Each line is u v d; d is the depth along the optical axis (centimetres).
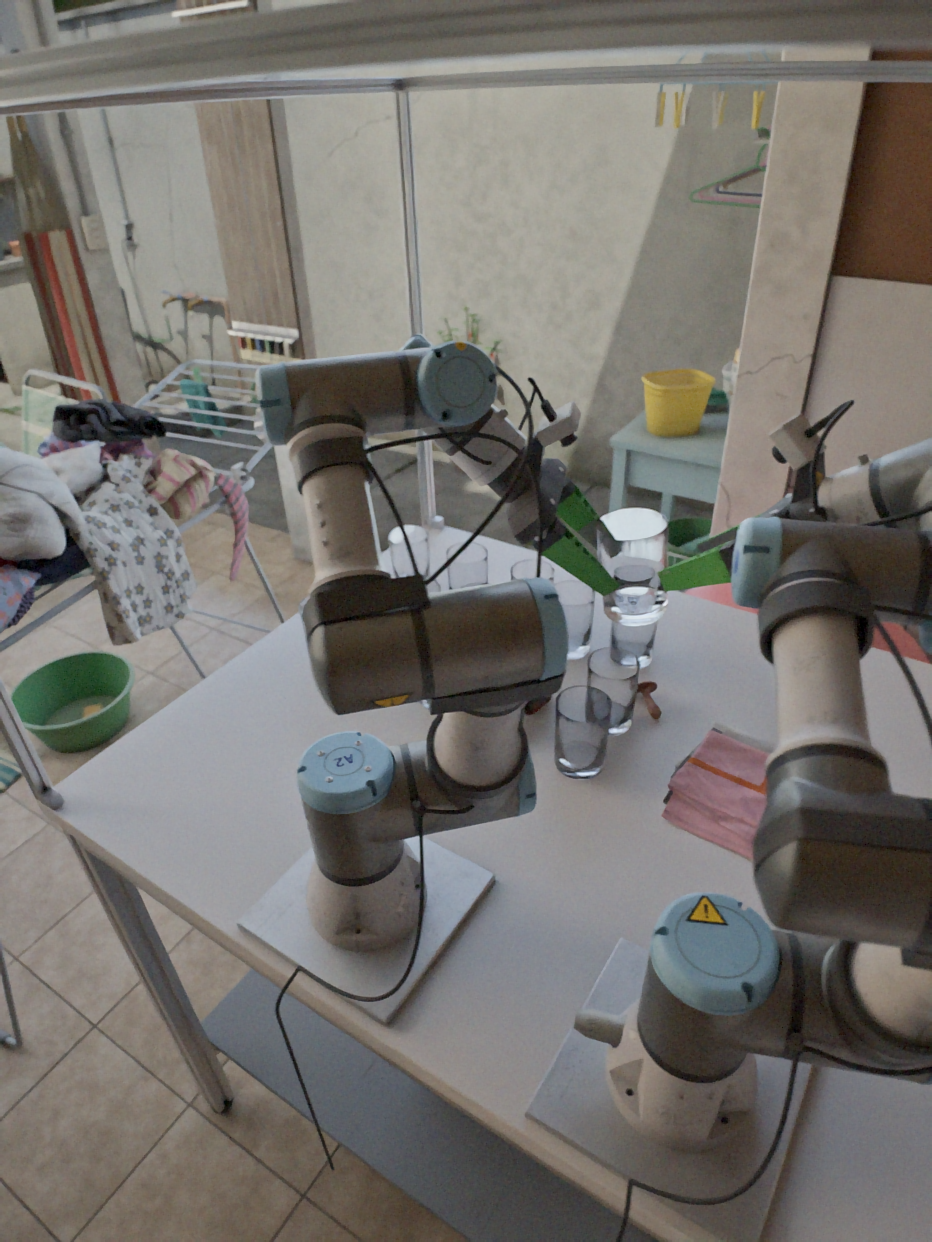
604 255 316.3
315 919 78.1
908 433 153.9
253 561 188.1
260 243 248.2
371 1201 134.0
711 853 87.2
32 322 518.4
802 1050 51.7
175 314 471.6
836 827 35.7
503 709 57.9
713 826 89.6
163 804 96.1
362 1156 119.8
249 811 94.7
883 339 147.9
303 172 372.2
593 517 78.5
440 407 58.4
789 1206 58.5
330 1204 133.7
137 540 149.0
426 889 81.5
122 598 144.7
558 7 21.7
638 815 92.2
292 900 82.8
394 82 110.1
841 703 41.9
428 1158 119.4
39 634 285.0
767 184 144.3
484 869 85.4
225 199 246.6
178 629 284.6
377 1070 131.0
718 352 311.7
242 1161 139.9
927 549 48.1
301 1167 138.9
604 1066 67.4
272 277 252.8
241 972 171.8
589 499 360.9
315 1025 137.9
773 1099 64.3
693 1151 61.3
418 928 65.3
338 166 360.4
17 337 512.7
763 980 52.2
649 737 103.1
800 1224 57.5
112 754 103.7
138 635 147.0
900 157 132.5
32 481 133.7
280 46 27.2
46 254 288.9
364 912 75.7
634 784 96.3
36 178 281.9
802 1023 52.2
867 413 156.3
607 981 74.0
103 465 156.8
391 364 59.0
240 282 259.3
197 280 447.1
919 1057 47.0
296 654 120.9
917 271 139.9
